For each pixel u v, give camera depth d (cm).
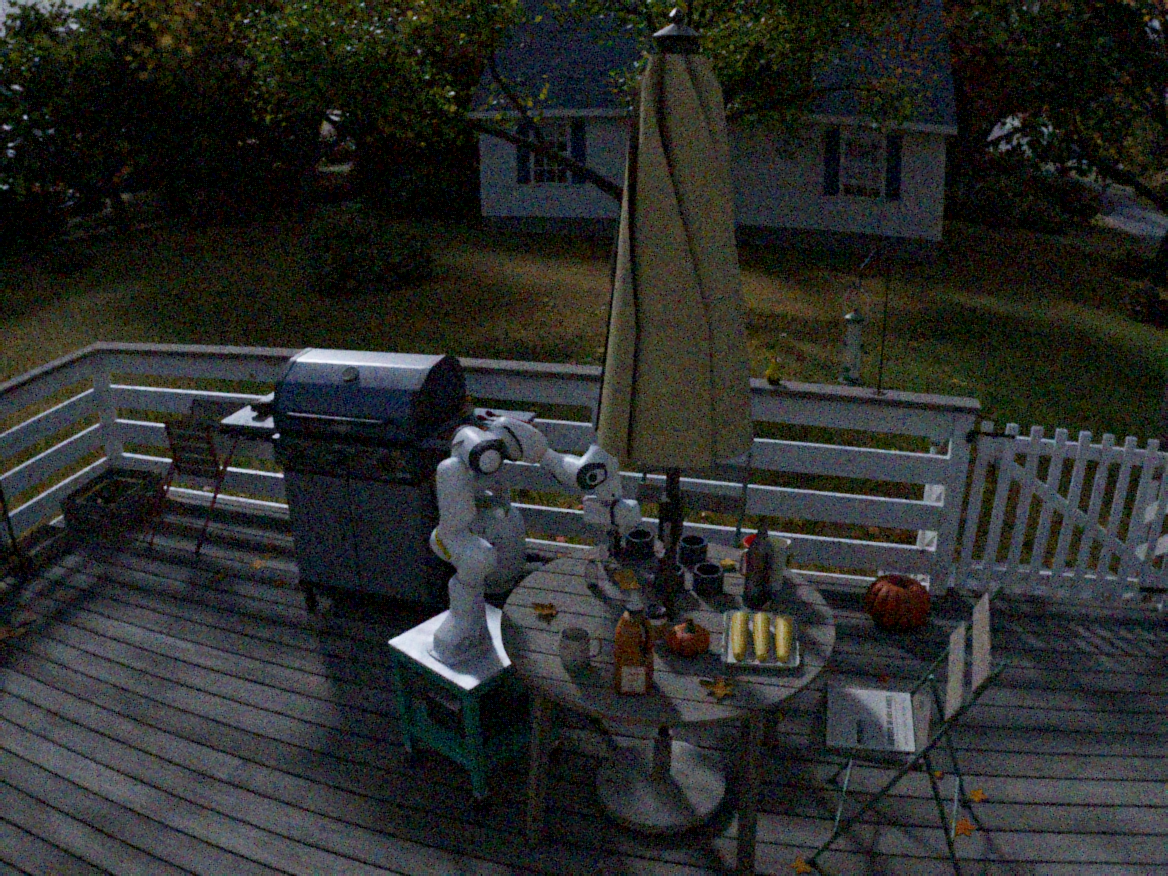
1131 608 376.1
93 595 396.8
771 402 393.4
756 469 670.6
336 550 376.6
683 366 212.9
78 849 239.7
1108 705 309.3
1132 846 236.4
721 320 213.8
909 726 244.1
